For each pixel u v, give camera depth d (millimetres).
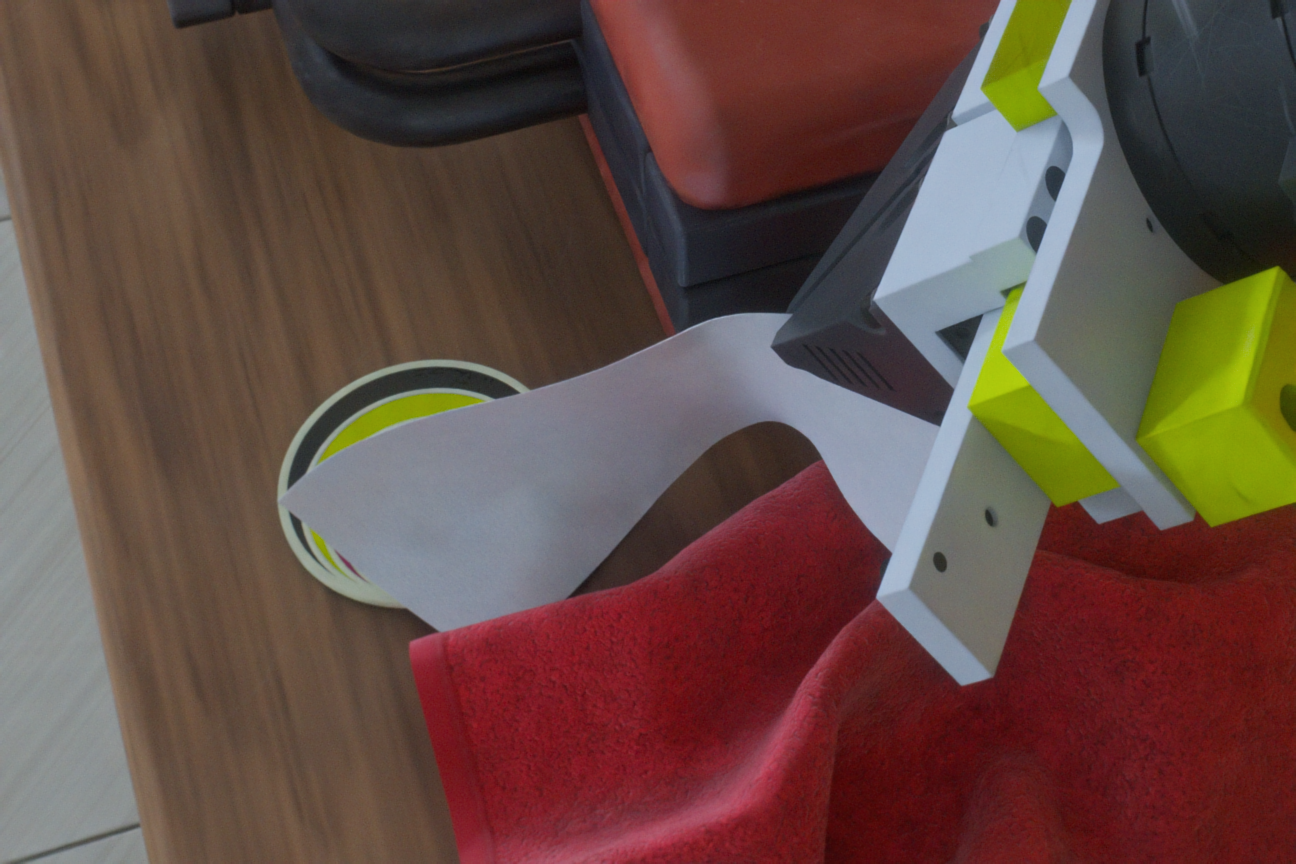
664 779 507
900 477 506
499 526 545
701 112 511
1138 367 392
